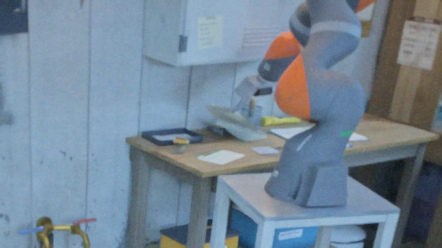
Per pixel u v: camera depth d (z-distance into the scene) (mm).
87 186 3007
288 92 2320
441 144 3434
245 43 2820
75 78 2764
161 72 2948
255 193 2485
